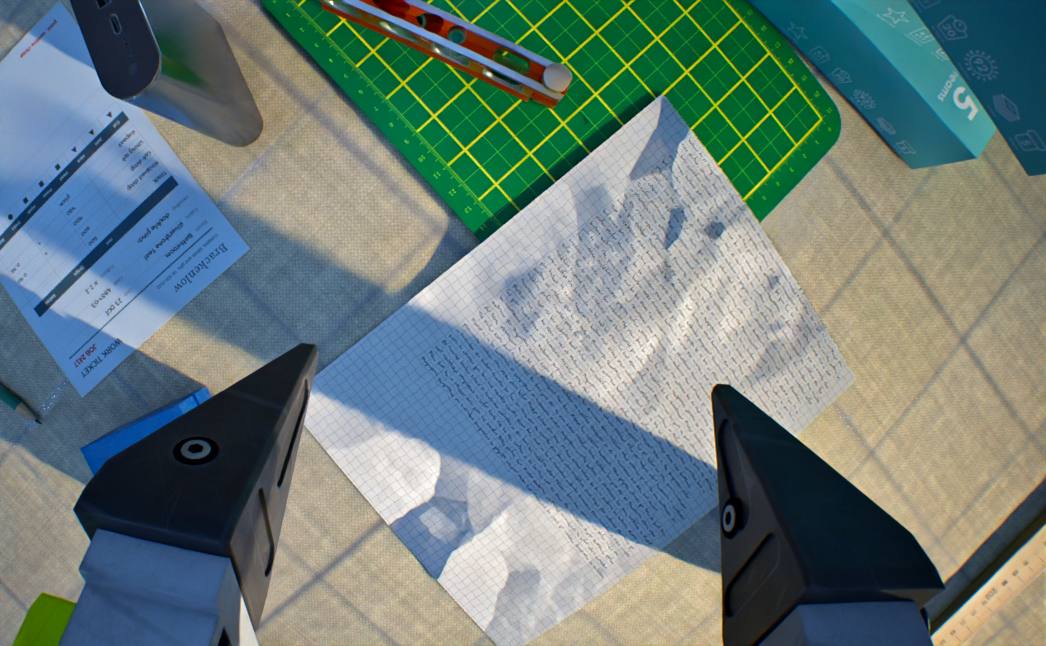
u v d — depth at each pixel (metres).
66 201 0.403
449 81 0.373
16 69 0.403
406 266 0.384
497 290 0.376
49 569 0.418
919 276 0.350
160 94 0.252
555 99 0.335
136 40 0.240
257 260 0.392
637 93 0.363
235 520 0.098
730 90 0.357
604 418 0.375
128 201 0.398
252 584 0.109
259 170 0.390
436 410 0.385
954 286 0.347
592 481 0.377
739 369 0.365
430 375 0.384
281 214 0.390
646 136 0.363
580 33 0.365
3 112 0.406
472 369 0.381
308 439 0.394
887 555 0.086
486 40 0.336
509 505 0.383
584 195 0.368
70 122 0.401
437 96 0.375
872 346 0.356
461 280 0.379
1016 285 0.341
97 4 0.241
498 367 0.380
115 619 0.090
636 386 0.372
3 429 0.416
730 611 0.109
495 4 0.369
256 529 0.112
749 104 0.356
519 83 0.370
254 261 0.393
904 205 0.350
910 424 0.354
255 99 0.389
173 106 0.271
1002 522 0.348
